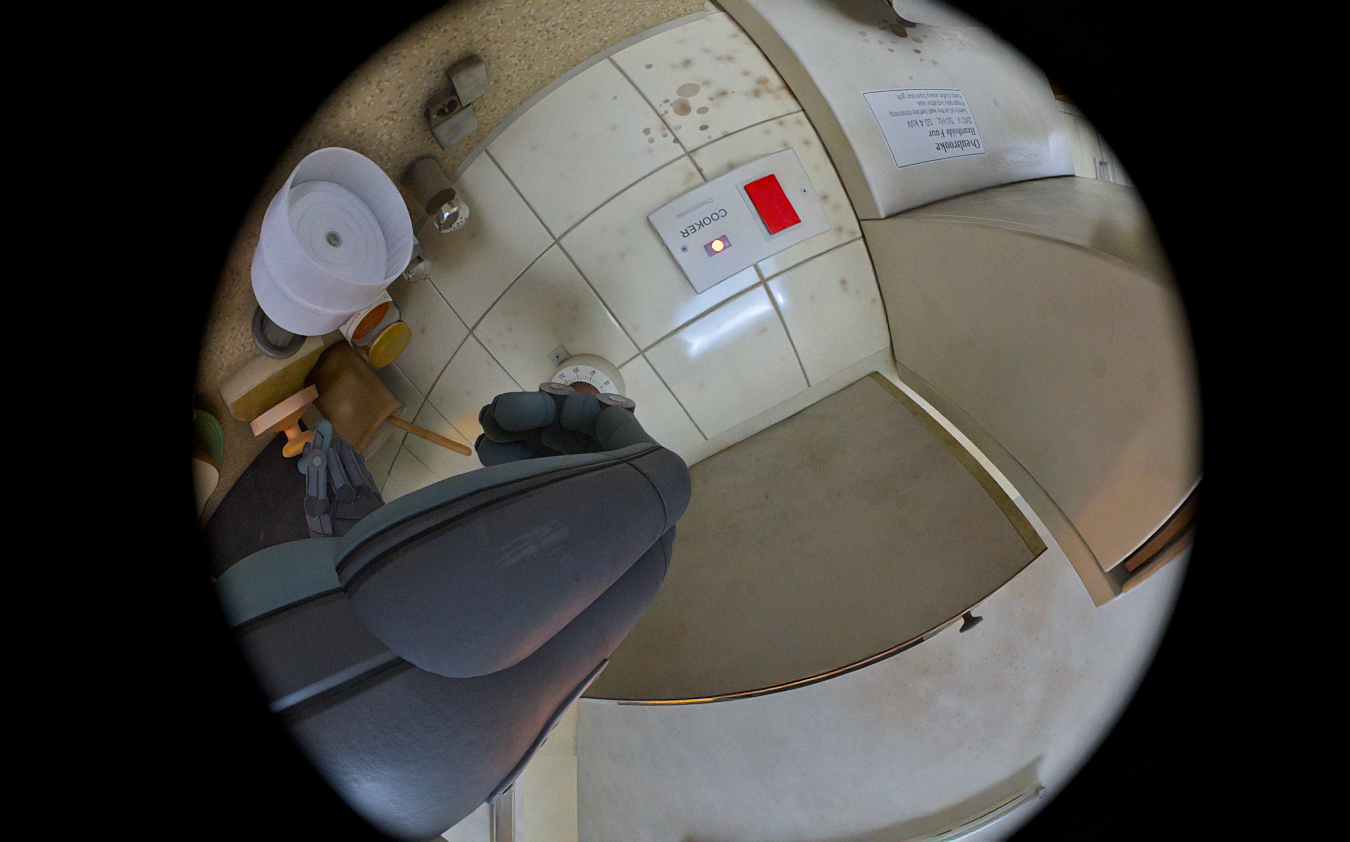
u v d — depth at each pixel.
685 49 0.098
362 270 0.082
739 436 0.394
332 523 0.104
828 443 0.308
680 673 0.207
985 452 0.195
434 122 0.061
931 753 0.337
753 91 0.134
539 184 0.178
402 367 0.263
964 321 0.158
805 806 0.390
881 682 0.633
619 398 0.110
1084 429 0.069
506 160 0.152
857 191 0.181
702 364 0.318
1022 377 0.117
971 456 0.191
